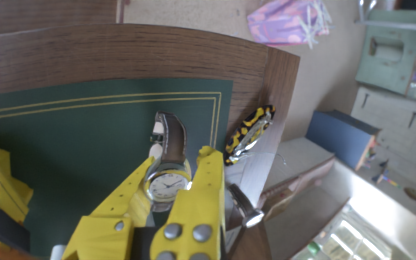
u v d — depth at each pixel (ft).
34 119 0.235
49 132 0.265
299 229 3.558
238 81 0.463
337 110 6.286
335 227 3.606
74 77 0.258
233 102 0.488
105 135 0.345
